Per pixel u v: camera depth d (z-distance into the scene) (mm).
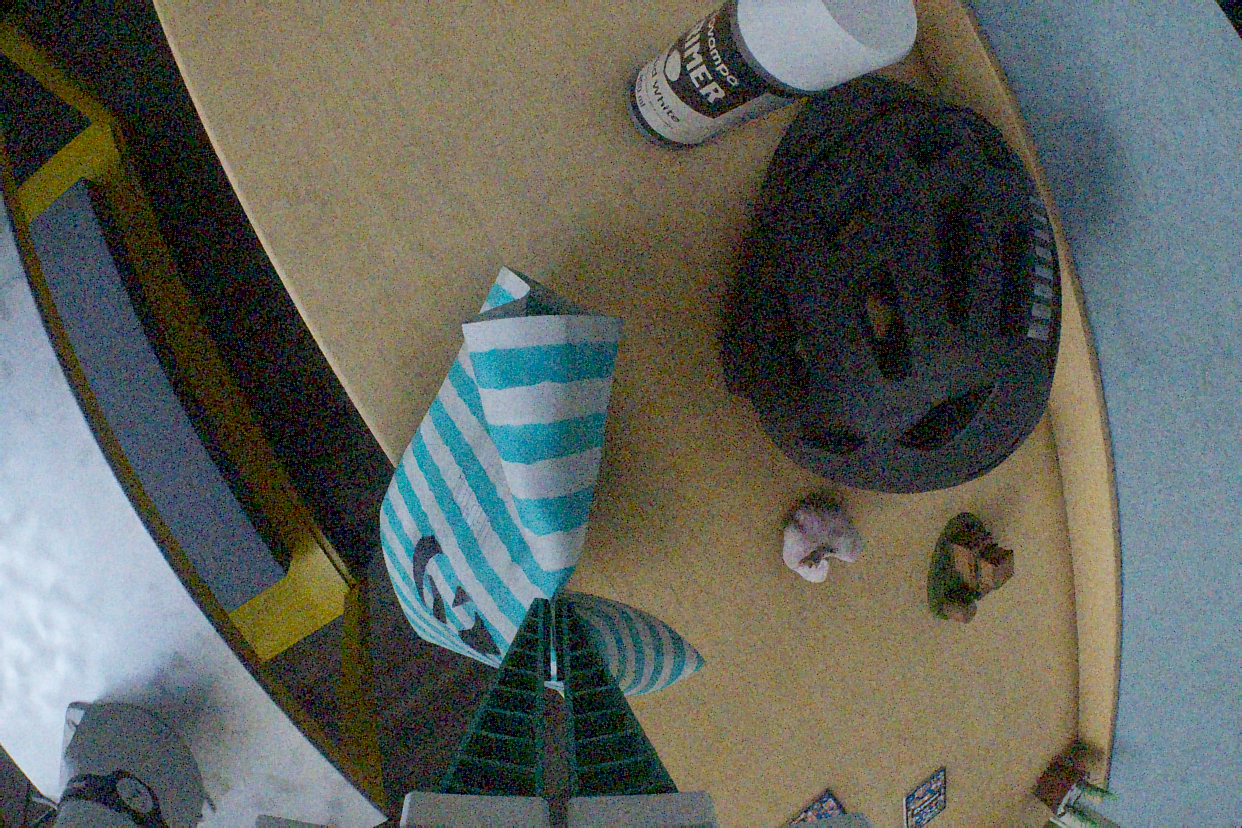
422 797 112
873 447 354
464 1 347
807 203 375
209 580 926
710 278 432
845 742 551
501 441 201
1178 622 523
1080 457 567
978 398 318
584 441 209
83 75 863
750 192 432
